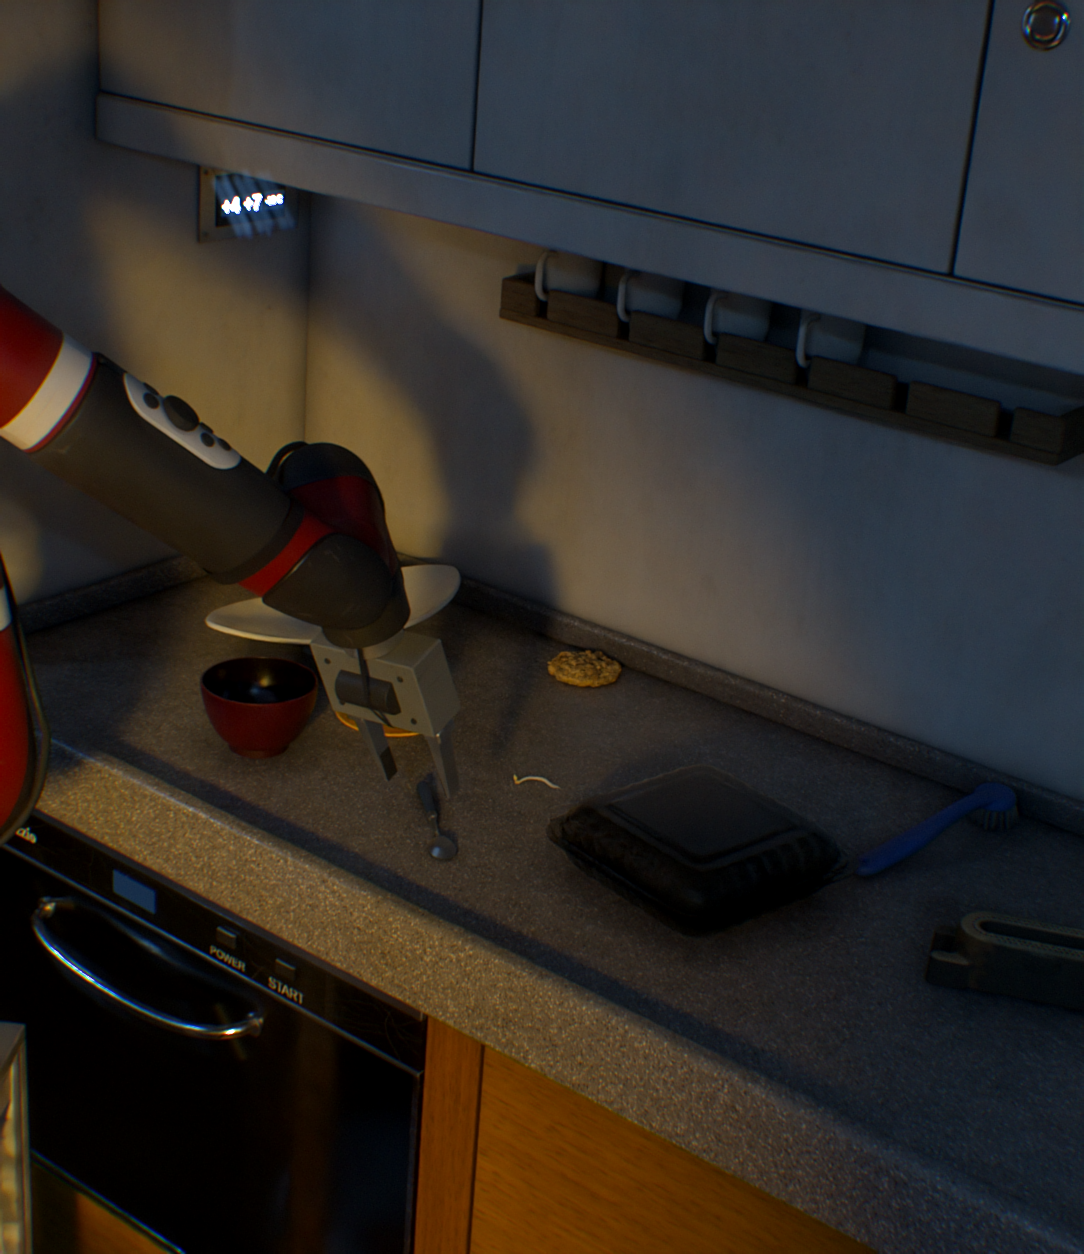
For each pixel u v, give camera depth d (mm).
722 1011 1688
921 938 1821
